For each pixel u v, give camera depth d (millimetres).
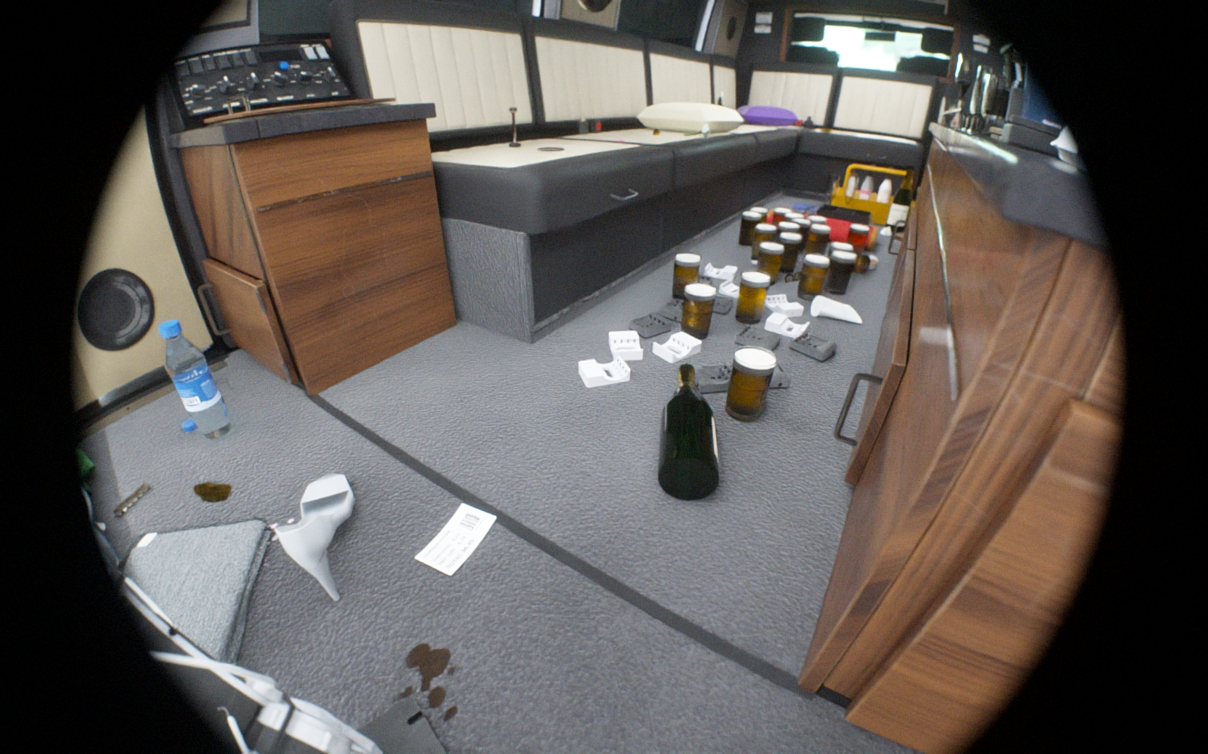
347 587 528
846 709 414
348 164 784
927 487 278
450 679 444
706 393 886
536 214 889
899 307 699
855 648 372
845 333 1123
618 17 1938
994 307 231
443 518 625
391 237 908
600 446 757
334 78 924
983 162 260
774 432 792
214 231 818
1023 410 227
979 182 260
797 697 429
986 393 235
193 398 688
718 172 1590
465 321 1153
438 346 1041
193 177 778
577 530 612
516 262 959
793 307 1194
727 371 926
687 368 861
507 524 617
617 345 1031
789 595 530
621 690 440
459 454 736
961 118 591
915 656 316
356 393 877
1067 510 214
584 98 1656
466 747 390
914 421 372
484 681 444
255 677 250
